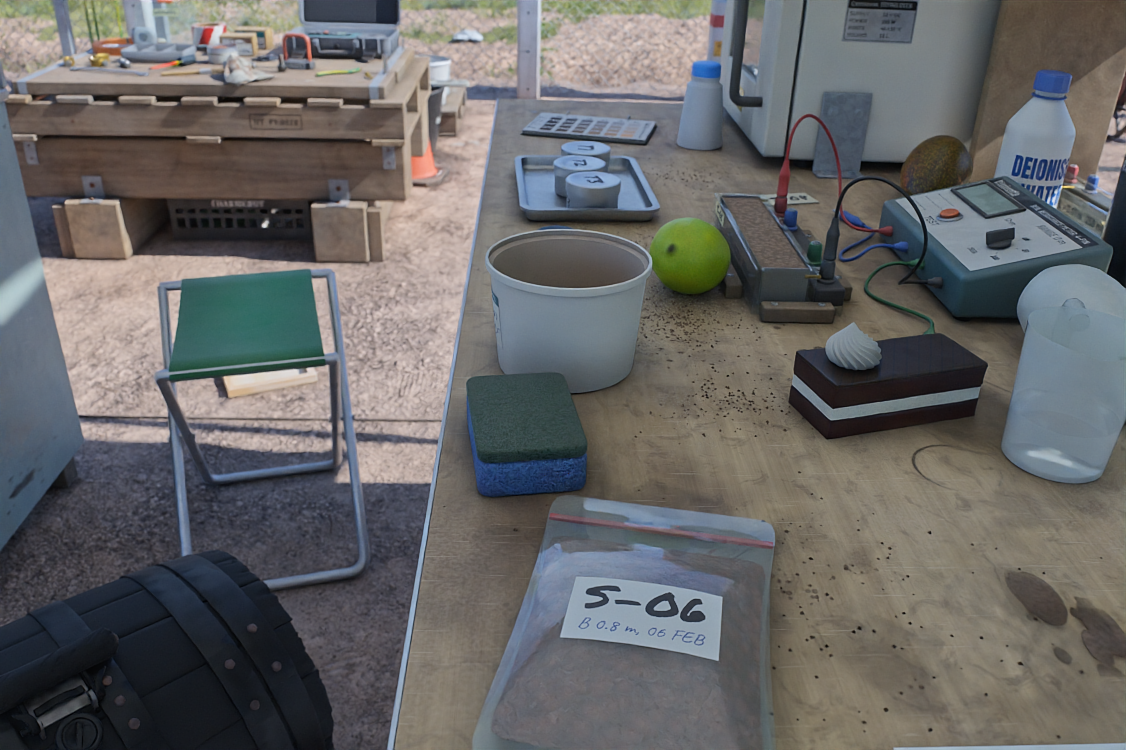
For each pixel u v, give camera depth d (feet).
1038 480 1.952
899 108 3.826
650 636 1.387
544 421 1.898
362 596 5.450
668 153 4.123
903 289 2.843
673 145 4.246
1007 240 2.662
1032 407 1.922
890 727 1.370
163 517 6.036
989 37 3.702
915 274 2.954
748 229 2.902
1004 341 2.543
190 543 5.398
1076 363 1.813
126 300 8.958
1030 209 2.850
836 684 1.442
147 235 10.329
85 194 9.630
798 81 3.767
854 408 2.051
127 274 9.515
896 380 2.052
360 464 6.642
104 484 6.330
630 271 2.330
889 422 2.103
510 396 1.983
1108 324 1.977
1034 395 1.911
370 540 5.903
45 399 5.823
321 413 7.236
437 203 11.768
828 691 1.429
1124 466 2.009
